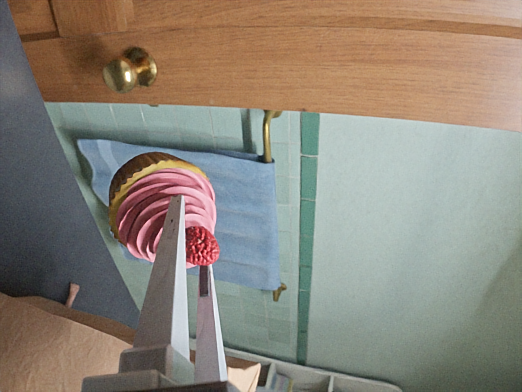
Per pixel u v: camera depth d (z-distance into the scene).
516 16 0.331
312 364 1.639
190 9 0.435
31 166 0.438
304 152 0.891
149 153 0.201
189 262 0.171
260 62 0.441
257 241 1.034
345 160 0.884
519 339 1.118
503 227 0.862
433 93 0.397
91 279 0.583
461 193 0.841
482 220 0.870
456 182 0.827
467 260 0.967
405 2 0.360
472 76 0.373
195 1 0.425
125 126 1.015
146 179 0.177
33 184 0.445
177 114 0.935
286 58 0.428
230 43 0.438
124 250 1.271
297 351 1.569
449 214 0.890
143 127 0.998
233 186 0.920
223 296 1.449
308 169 0.920
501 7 0.330
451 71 0.378
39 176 0.453
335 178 0.927
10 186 0.409
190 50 0.458
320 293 1.259
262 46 0.429
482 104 0.385
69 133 1.106
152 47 0.471
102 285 0.614
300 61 0.425
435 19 0.361
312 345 1.518
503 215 0.841
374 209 0.953
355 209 0.972
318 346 1.509
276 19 0.411
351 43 0.396
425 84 0.395
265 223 0.968
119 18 0.461
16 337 0.281
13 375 0.264
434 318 1.171
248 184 0.897
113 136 1.055
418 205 0.902
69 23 0.487
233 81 0.465
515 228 0.852
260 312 1.446
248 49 0.436
